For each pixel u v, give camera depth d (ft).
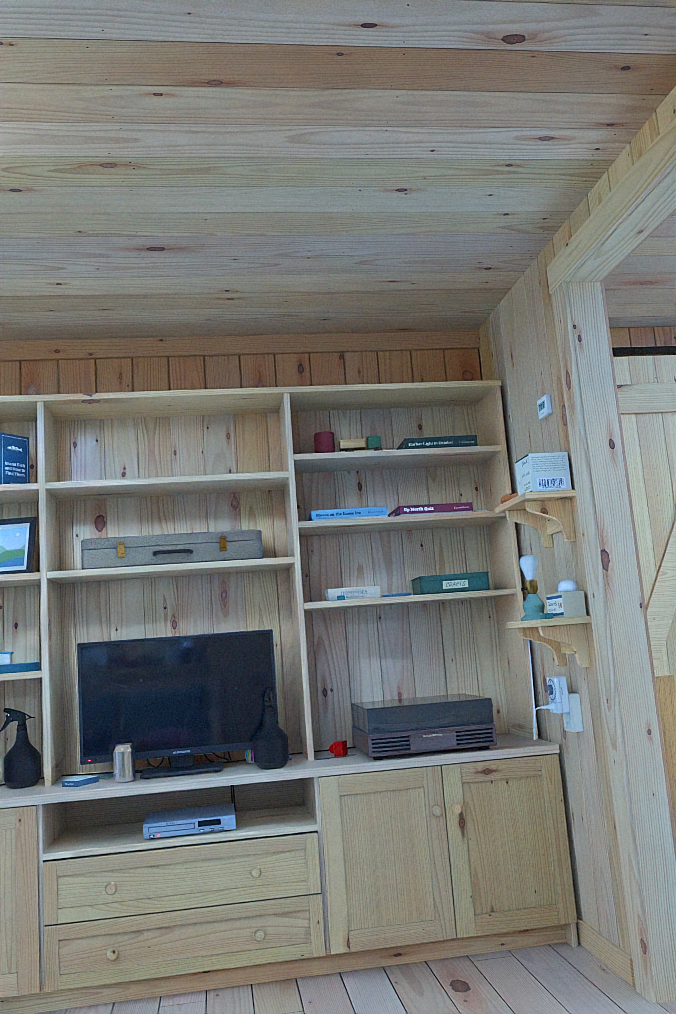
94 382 10.782
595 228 7.884
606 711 8.184
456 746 9.251
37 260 8.618
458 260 9.363
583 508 8.457
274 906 8.673
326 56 5.949
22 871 8.414
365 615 10.716
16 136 6.580
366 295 10.121
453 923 8.879
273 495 10.814
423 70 6.175
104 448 10.633
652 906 7.727
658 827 7.855
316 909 8.722
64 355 10.722
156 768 9.467
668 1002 7.586
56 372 10.738
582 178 7.840
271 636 9.691
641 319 11.640
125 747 8.974
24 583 9.934
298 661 10.075
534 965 8.648
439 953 9.026
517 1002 7.821
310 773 8.929
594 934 8.746
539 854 9.141
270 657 9.648
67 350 10.738
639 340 11.908
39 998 8.450
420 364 11.411
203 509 10.665
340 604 9.880
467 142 7.124
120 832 9.299
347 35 5.759
